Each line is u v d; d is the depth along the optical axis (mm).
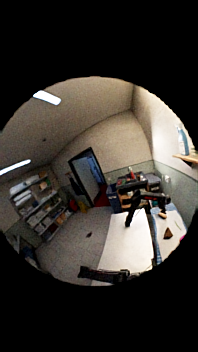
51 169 2662
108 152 1477
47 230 1557
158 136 521
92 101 495
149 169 1214
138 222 523
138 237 375
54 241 1364
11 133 248
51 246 1155
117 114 935
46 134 820
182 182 302
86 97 395
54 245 1201
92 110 715
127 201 1457
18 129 298
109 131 1225
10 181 1020
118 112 886
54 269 434
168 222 302
